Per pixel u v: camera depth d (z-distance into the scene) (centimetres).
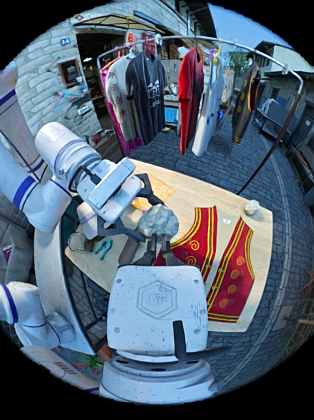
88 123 119.2
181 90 34.9
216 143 197.9
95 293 84.6
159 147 190.3
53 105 54.5
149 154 181.9
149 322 6.1
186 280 10.0
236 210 47.7
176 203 51.0
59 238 46.4
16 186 13.2
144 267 11.7
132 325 5.7
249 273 32.4
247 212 43.8
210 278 34.4
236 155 180.2
